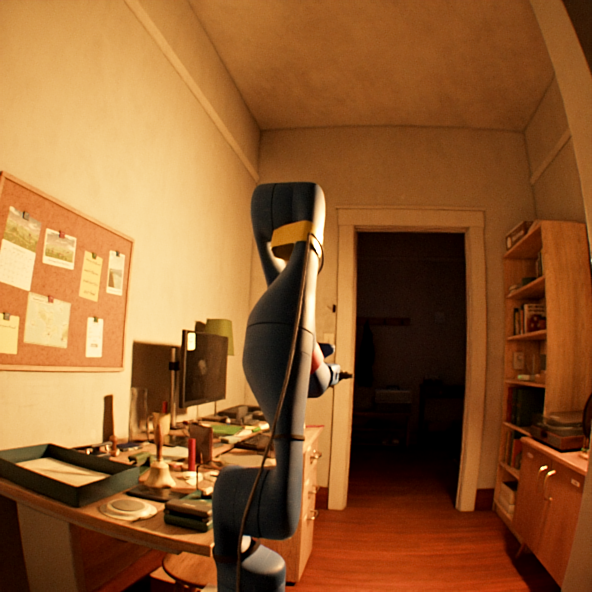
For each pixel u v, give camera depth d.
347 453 2.968
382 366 5.627
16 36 0.885
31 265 1.079
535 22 1.783
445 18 1.942
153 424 1.686
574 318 1.988
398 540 2.281
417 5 1.879
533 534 1.549
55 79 1.097
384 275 5.792
